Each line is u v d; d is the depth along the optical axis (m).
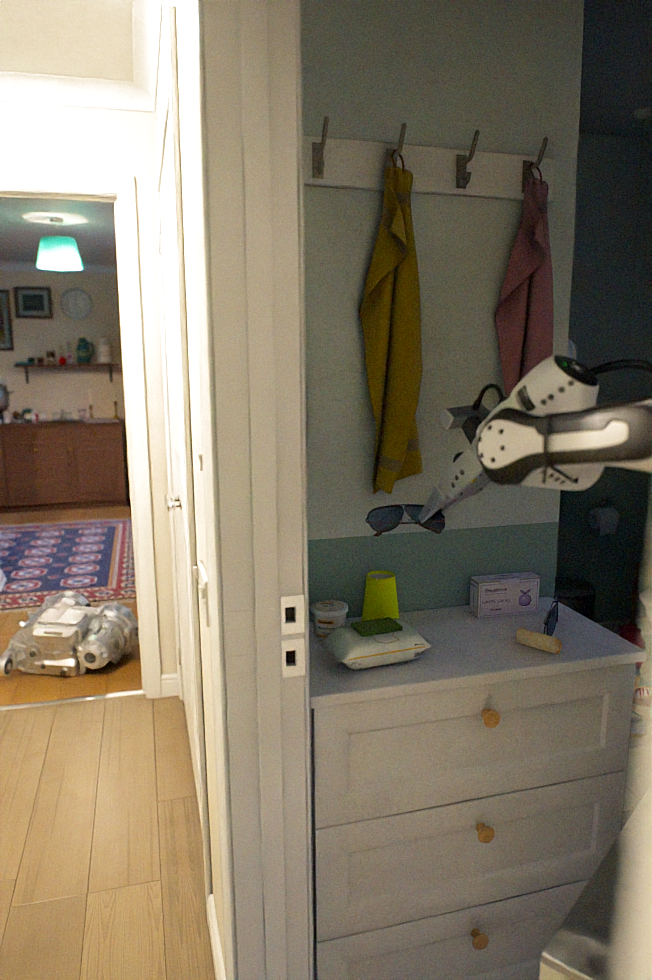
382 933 1.294
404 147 1.364
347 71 1.326
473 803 1.295
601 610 3.415
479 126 1.415
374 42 1.329
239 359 0.946
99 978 1.531
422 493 1.528
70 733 2.586
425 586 1.572
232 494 0.977
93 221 4.700
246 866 1.090
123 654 3.304
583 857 1.395
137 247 2.553
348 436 1.459
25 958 1.582
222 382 0.945
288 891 1.119
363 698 1.178
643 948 0.132
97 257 6.253
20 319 6.620
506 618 1.505
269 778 1.059
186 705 2.603
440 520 1.176
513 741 1.301
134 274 2.552
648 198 3.080
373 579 1.428
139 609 2.843
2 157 2.382
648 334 3.205
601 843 1.401
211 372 0.944
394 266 1.344
